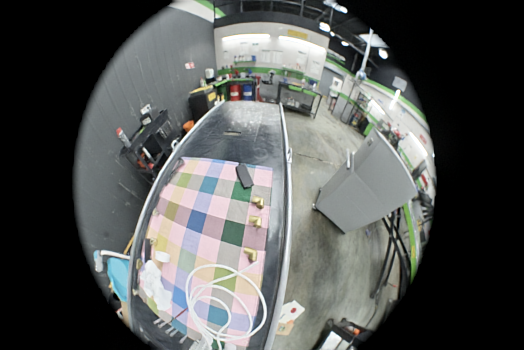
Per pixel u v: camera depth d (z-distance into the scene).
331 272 0.718
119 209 0.540
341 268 0.712
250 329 0.116
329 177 1.428
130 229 0.698
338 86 3.355
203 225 0.289
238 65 2.079
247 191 0.357
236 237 0.278
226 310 0.154
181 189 0.352
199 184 0.366
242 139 0.511
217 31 1.000
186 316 0.112
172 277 0.180
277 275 0.221
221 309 0.154
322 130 2.283
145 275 0.130
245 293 0.191
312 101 2.577
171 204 0.316
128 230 0.654
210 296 0.172
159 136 0.855
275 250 0.261
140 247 0.198
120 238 0.465
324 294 0.583
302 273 0.773
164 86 0.897
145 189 1.083
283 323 0.453
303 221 1.083
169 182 0.367
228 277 0.209
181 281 0.182
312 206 1.140
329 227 1.019
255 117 0.657
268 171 0.404
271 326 0.118
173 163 0.428
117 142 0.437
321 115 3.022
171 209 0.306
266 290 0.197
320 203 0.997
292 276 0.767
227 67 2.113
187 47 0.777
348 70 3.225
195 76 1.507
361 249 0.769
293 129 2.107
